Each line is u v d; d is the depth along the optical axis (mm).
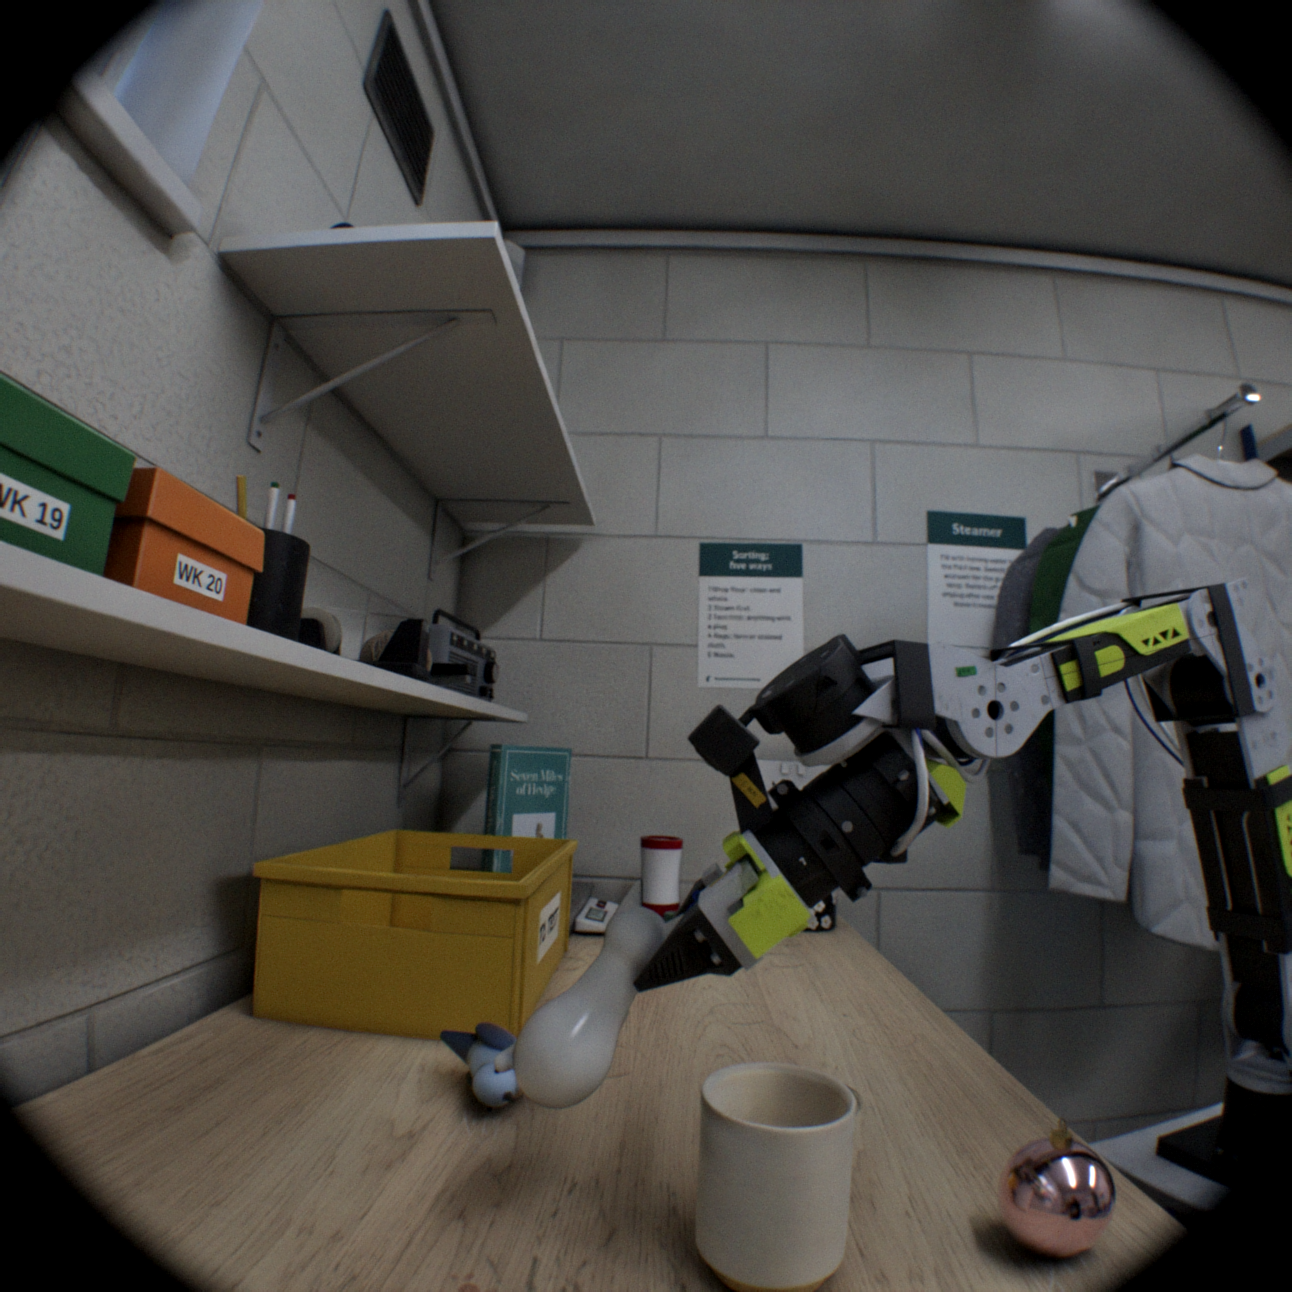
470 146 1281
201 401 621
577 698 1374
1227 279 1483
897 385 1472
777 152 1318
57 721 471
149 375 549
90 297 473
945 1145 455
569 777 1221
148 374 548
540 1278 315
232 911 691
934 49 1060
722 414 1472
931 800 372
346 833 958
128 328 518
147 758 570
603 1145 454
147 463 556
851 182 1381
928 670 386
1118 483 1359
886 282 1518
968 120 1197
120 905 532
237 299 660
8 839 423
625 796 1337
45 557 278
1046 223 1433
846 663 388
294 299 698
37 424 284
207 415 632
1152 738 967
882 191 1398
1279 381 1451
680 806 1330
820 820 381
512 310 718
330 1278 293
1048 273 1513
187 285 584
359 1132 443
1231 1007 477
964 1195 391
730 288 1527
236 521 447
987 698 397
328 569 889
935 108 1180
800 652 1374
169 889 595
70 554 313
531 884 656
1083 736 999
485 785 1349
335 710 921
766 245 1524
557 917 859
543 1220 365
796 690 381
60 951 463
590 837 1325
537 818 1156
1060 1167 322
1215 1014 1216
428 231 612
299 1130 435
